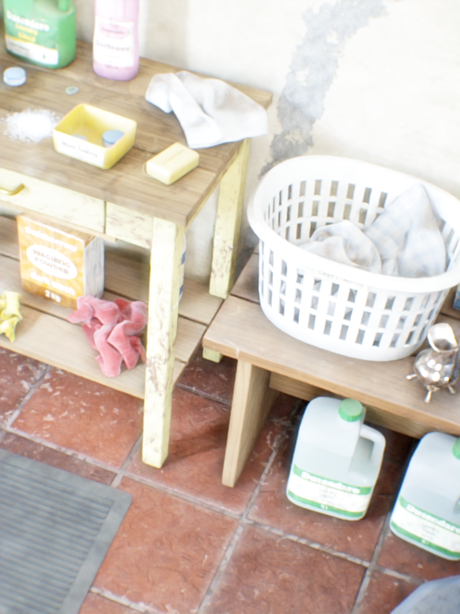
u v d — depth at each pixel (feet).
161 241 6.080
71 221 6.261
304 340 6.505
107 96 6.573
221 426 7.880
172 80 6.341
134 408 7.921
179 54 6.944
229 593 6.821
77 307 7.554
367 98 6.637
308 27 6.464
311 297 6.214
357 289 5.981
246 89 6.793
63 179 5.915
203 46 6.835
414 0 6.086
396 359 6.474
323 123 6.881
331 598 6.866
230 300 6.740
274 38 6.604
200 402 8.035
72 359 7.255
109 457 7.554
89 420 7.788
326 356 6.455
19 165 5.971
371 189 7.076
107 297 7.748
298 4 6.386
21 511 7.113
